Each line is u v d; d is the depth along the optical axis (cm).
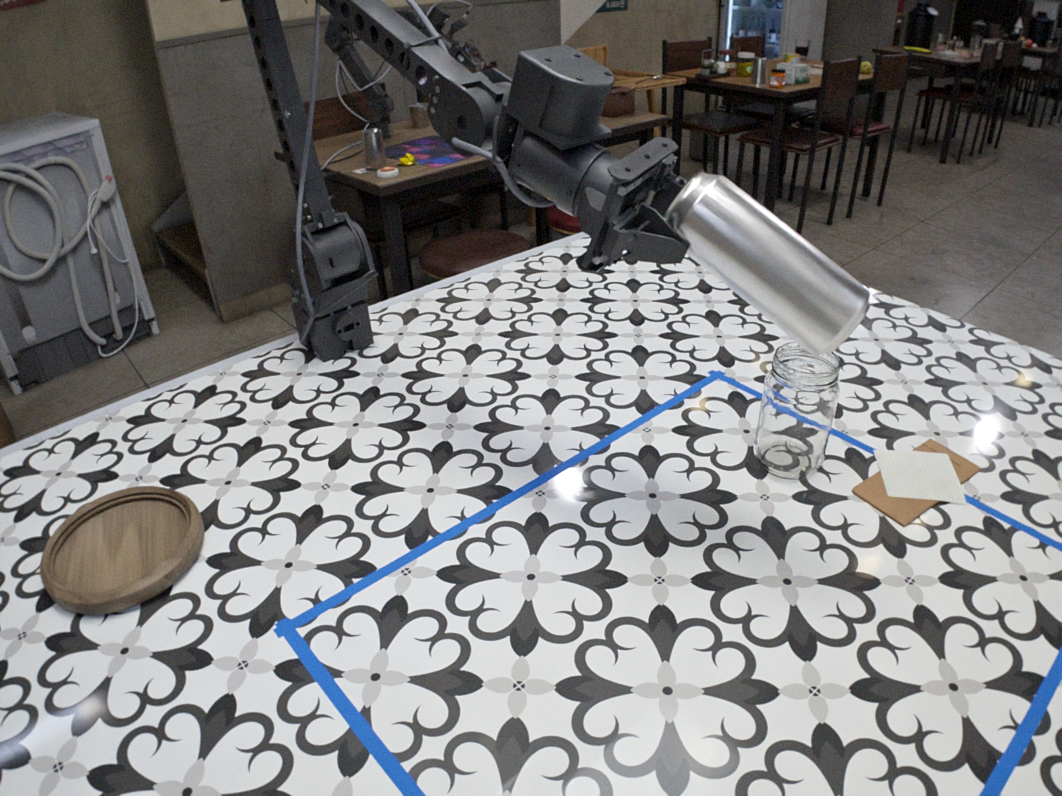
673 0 502.0
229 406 91.6
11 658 57.0
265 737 51.8
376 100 222.1
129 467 80.9
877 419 84.8
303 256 91.5
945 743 49.0
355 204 198.3
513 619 61.5
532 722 52.9
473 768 49.7
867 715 51.7
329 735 52.0
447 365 98.7
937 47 481.1
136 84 296.5
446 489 76.5
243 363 101.2
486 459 80.7
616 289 118.1
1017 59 473.3
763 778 48.1
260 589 64.8
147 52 293.8
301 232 91.2
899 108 352.2
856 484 74.8
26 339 234.9
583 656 58.0
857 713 51.9
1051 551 64.6
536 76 53.1
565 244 136.1
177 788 47.8
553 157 57.1
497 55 314.9
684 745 50.7
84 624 60.8
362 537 70.5
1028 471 75.1
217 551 69.0
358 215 199.5
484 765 49.9
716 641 58.6
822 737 50.5
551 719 53.1
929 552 65.8
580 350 101.1
